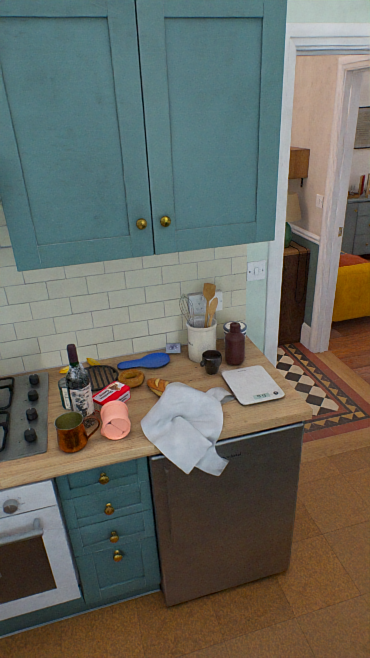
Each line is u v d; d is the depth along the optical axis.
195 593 1.751
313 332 3.501
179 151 1.264
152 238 1.347
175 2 1.096
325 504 2.210
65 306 1.692
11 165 1.156
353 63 2.551
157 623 1.730
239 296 1.886
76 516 1.457
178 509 1.508
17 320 1.665
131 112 1.178
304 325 3.629
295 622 1.712
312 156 3.134
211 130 1.262
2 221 1.497
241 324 1.823
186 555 1.630
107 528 1.522
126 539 1.561
